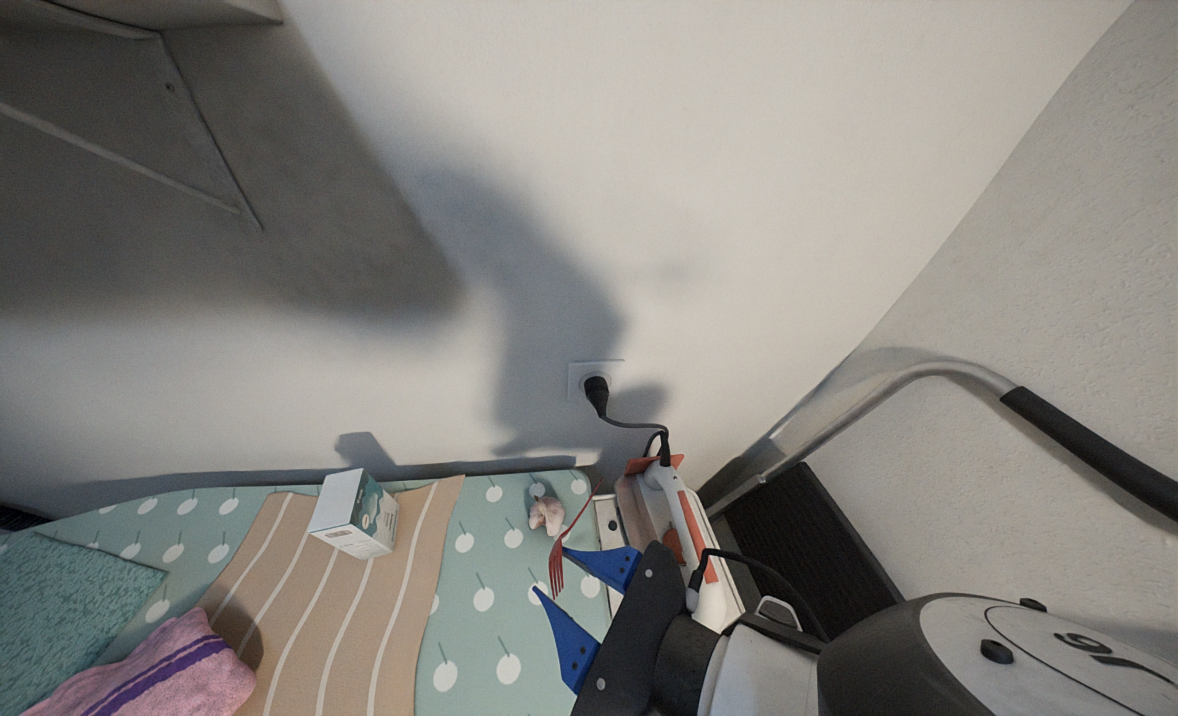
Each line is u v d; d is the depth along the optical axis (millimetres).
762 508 571
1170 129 174
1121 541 197
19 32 134
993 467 287
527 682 293
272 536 379
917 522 361
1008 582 265
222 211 220
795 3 179
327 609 325
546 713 275
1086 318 219
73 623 268
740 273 329
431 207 244
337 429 428
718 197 268
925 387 357
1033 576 247
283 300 280
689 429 555
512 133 217
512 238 271
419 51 178
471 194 242
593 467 612
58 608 275
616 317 350
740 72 205
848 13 184
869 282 361
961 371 306
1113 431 204
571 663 183
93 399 328
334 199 229
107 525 353
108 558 321
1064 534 229
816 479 488
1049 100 227
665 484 372
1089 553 212
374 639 309
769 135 236
